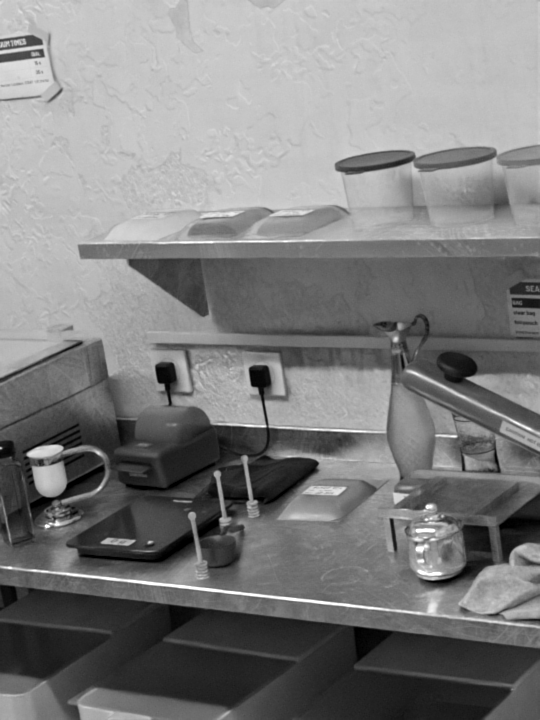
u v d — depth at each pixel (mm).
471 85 3223
